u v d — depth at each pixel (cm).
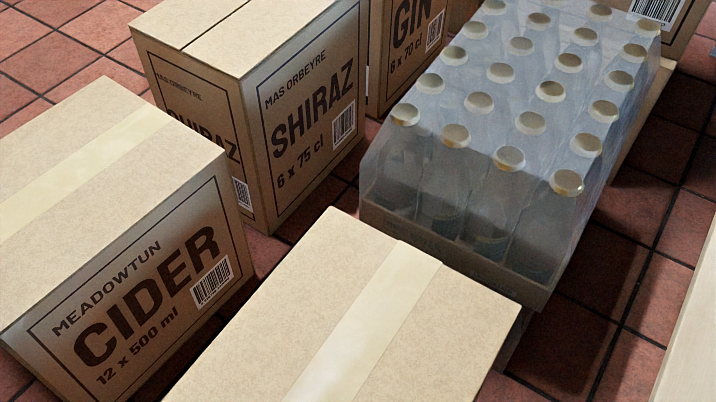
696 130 104.4
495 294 53.1
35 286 53.3
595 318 80.6
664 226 90.9
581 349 77.7
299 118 79.9
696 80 112.9
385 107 105.5
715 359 51.9
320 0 74.1
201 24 70.7
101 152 63.9
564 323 80.0
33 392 73.6
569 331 79.3
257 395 47.1
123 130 66.1
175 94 75.4
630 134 86.9
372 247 56.3
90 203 59.5
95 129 66.3
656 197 94.3
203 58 66.6
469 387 47.6
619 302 82.1
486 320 51.4
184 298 72.2
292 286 53.5
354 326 50.9
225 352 49.4
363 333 50.5
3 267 54.6
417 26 101.2
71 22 123.7
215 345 49.8
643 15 75.9
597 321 80.3
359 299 52.6
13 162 63.0
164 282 67.0
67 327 57.2
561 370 75.8
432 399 47.0
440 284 53.7
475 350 49.6
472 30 65.5
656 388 50.6
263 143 74.9
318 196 94.0
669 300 82.4
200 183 63.5
